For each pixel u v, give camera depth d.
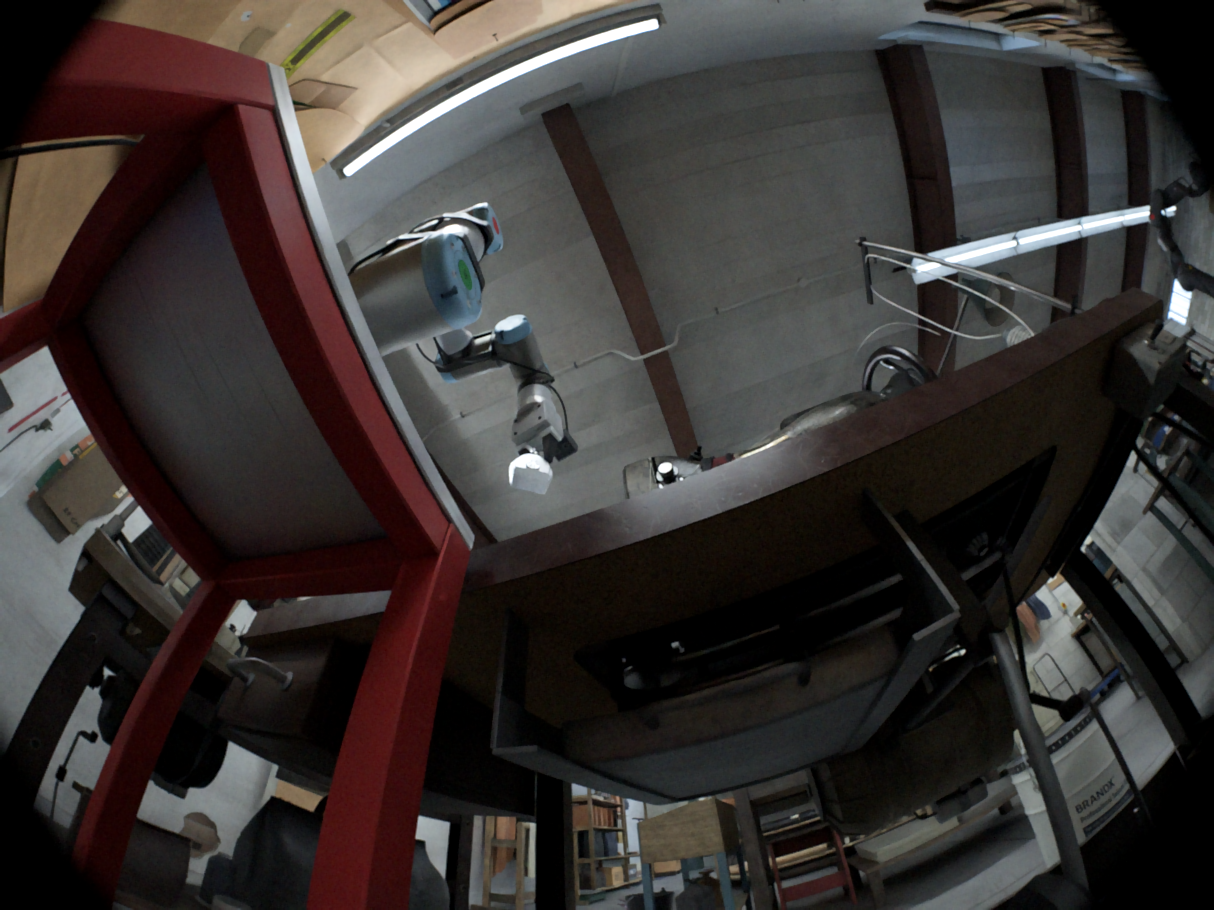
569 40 0.808
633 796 0.294
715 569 0.252
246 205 0.108
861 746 0.316
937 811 0.259
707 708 0.210
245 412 0.194
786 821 2.280
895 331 2.442
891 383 0.516
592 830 3.216
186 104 0.059
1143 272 1.467
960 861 0.667
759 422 2.851
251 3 0.190
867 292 0.746
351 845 0.088
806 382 2.676
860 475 0.214
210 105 0.070
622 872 3.288
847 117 1.608
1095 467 0.248
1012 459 0.221
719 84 1.566
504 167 1.816
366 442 0.180
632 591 0.259
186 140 0.081
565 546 0.250
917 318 2.376
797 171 1.848
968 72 1.207
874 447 0.205
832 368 2.615
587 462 2.970
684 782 0.282
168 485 0.218
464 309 0.303
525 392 0.648
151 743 0.123
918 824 0.992
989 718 0.259
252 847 0.315
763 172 1.864
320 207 0.147
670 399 2.358
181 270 0.137
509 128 1.583
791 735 0.216
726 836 1.274
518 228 2.025
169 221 0.118
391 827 0.103
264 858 0.301
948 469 0.219
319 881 0.072
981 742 0.251
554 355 2.486
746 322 2.411
